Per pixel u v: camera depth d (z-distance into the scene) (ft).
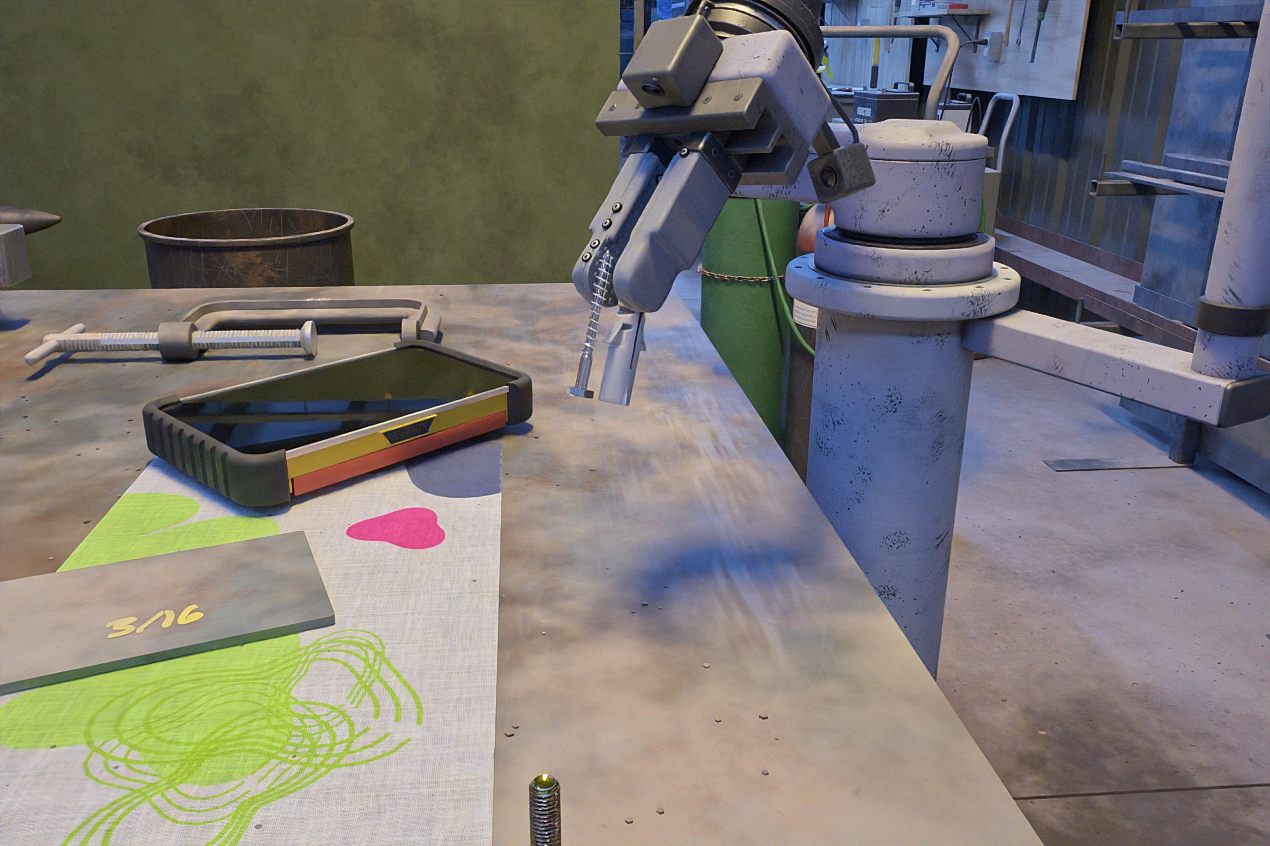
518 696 1.463
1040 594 7.660
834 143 1.806
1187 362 2.060
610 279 1.604
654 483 2.170
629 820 1.229
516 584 1.764
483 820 1.227
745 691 1.478
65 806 1.251
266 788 1.279
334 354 3.046
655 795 1.274
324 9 8.889
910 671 1.529
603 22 9.161
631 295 1.521
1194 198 9.937
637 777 1.305
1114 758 5.924
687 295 16.610
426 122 9.292
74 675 1.491
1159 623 7.298
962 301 2.313
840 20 20.305
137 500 2.068
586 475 2.208
